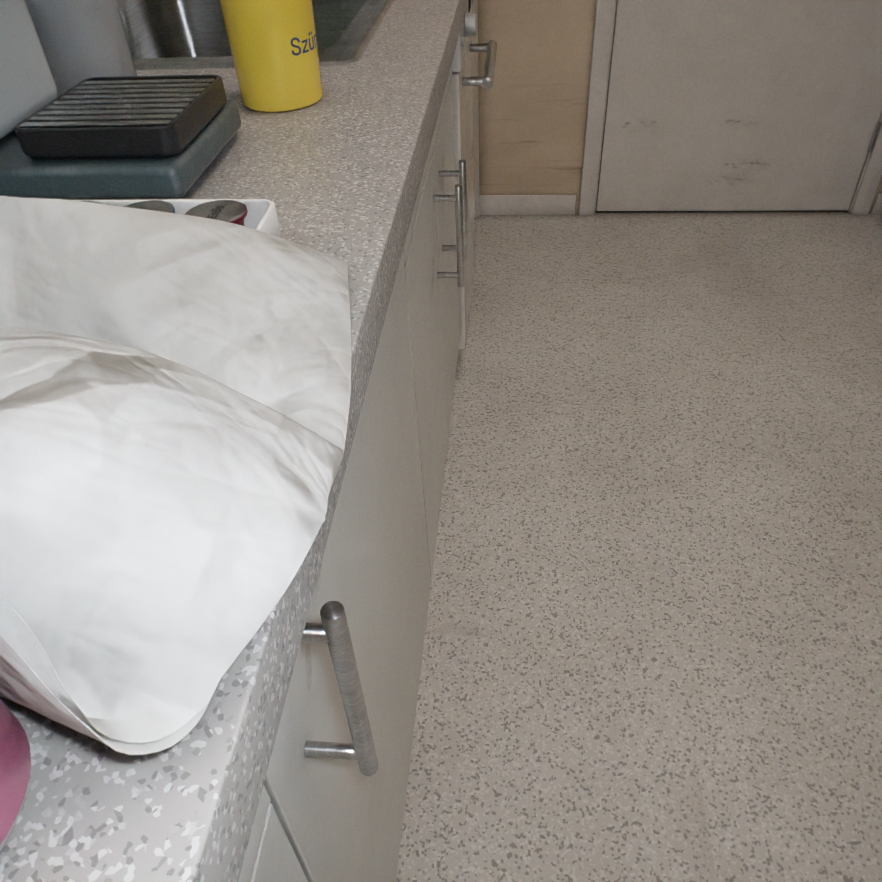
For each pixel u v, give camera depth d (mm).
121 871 200
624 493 1549
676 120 2326
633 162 2424
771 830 1045
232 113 603
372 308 432
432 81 726
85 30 646
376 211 507
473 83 1464
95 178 513
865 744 1131
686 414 1731
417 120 643
